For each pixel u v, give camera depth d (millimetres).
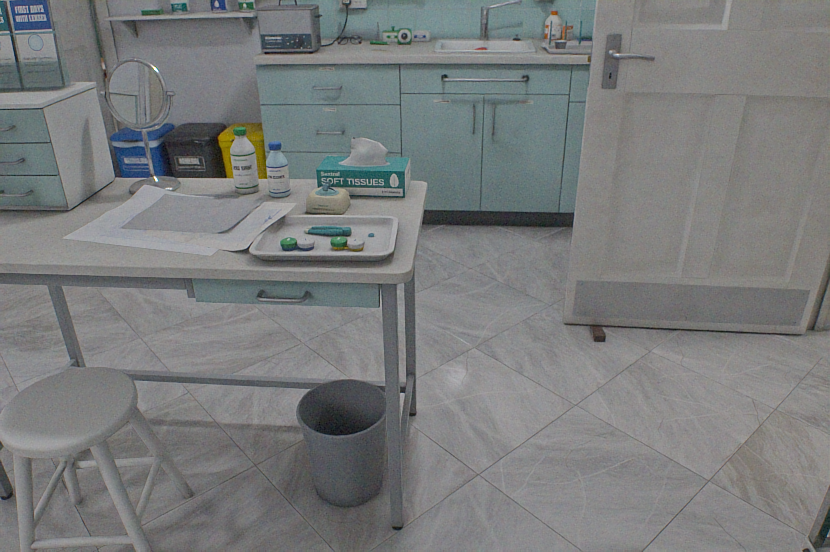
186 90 3717
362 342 2402
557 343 2375
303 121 3153
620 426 1958
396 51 3059
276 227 1439
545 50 3033
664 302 2388
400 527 1619
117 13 3545
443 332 2456
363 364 2276
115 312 2626
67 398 1406
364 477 1648
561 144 3094
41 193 1538
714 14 1932
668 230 2263
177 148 3509
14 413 1356
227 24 3525
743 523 1611
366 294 1305
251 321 2549
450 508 1684
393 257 1305
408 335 1883
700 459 1822
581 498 1705
